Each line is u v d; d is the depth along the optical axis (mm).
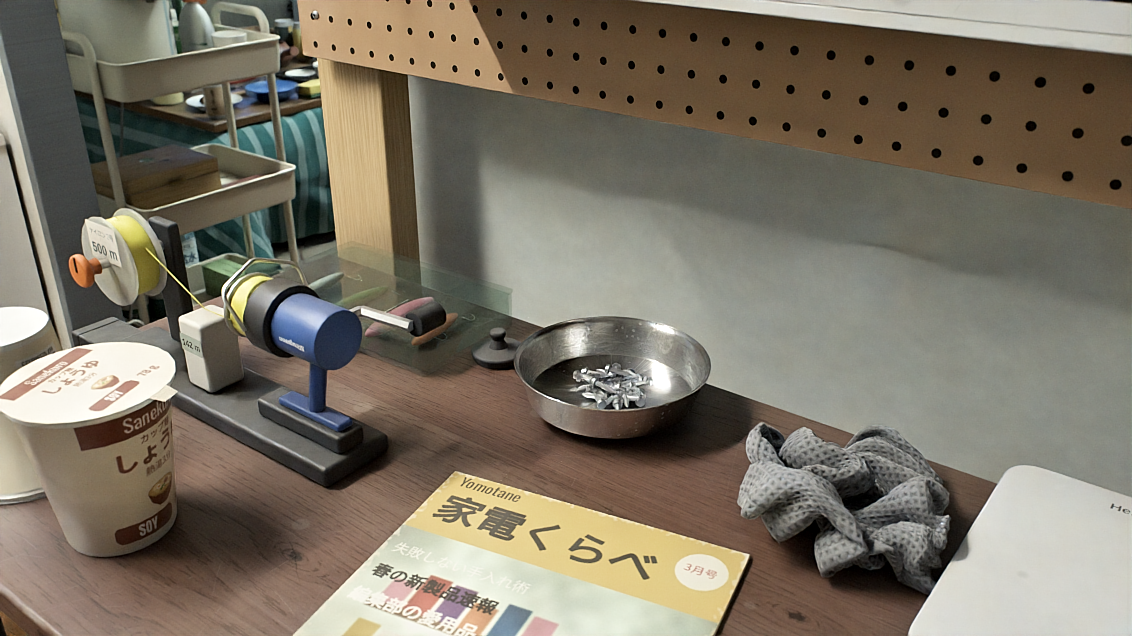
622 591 573
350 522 636
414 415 754
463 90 983
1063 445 742
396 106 950
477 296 1078
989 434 775
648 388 769
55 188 1703
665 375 788
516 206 995
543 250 994
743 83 674
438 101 1009
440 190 1054
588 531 623
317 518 639
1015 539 595
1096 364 707
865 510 620
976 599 548
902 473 646
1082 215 677
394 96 944
